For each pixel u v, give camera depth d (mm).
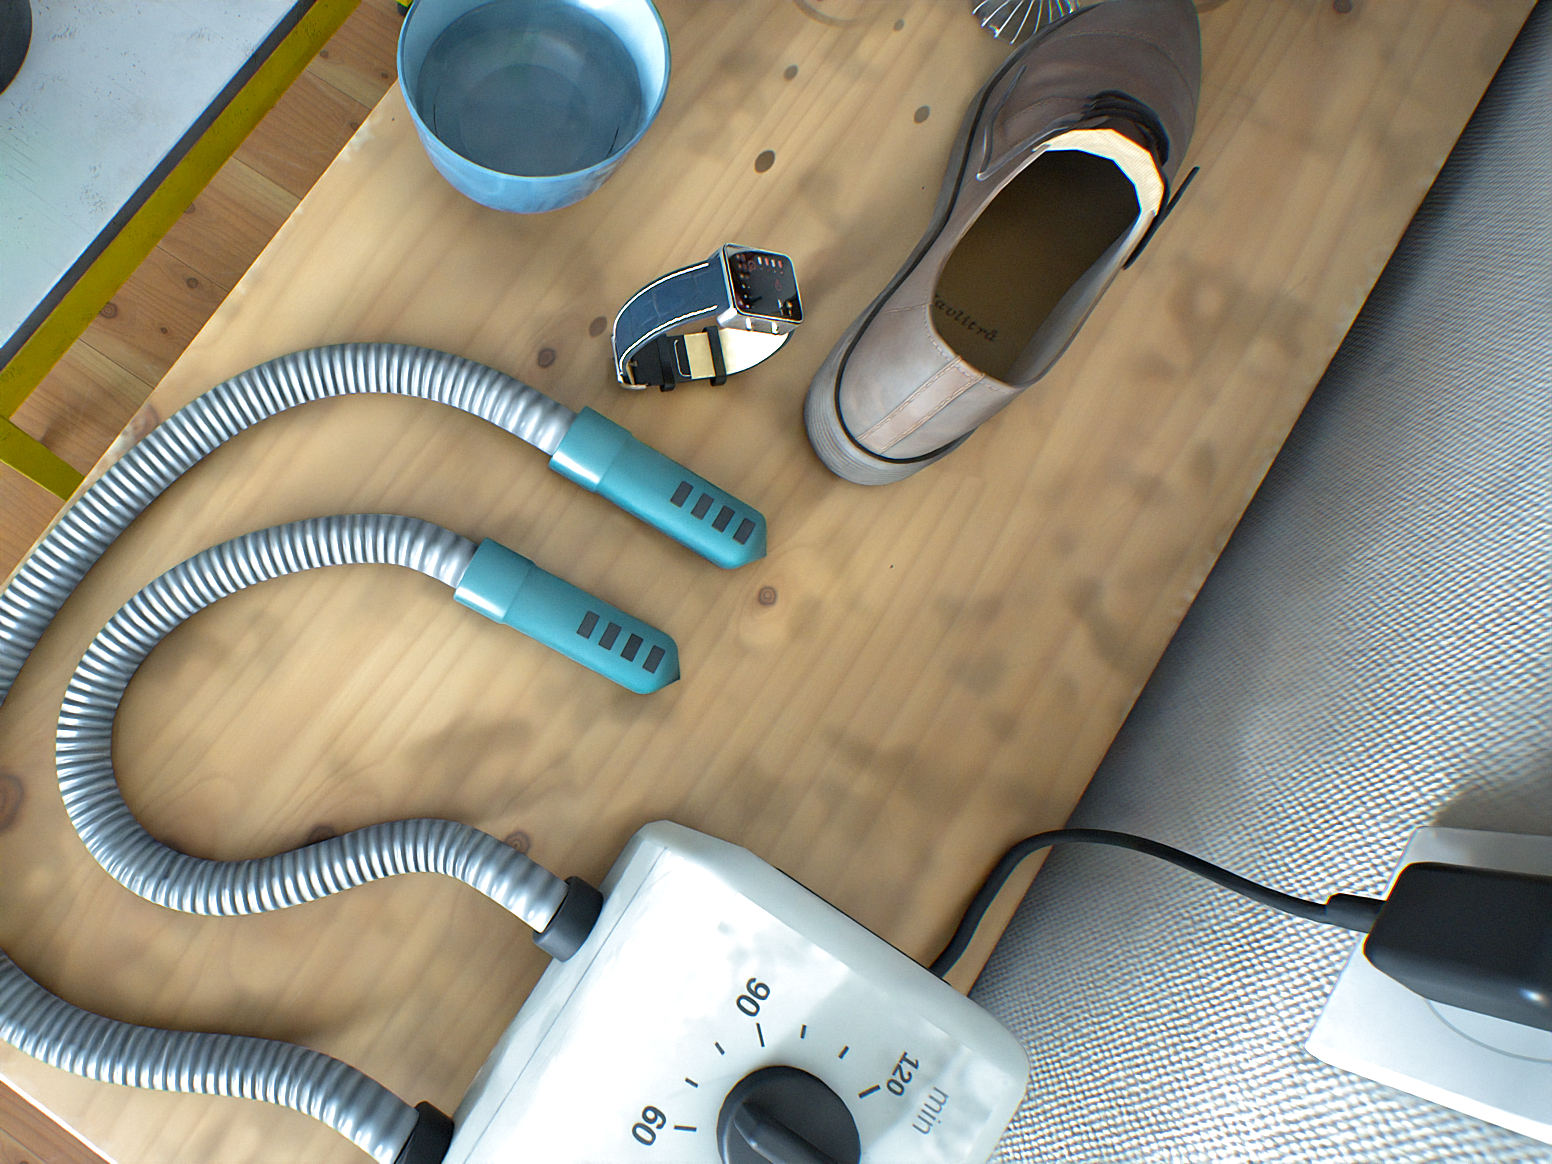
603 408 375
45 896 344
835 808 350
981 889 342
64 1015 322
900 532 367
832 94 397
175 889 323
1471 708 256
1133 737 374
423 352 355
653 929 251
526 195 346
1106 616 362
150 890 324
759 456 372
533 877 311
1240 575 376
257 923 343
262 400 355
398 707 356
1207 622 376
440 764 352
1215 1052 261
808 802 350
